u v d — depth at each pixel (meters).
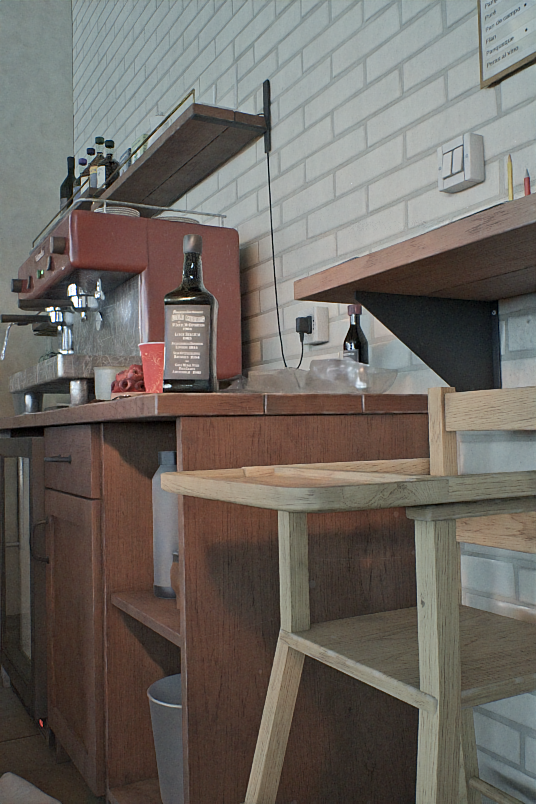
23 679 2.093
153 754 1.574
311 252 1.802
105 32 3.306
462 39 1.350
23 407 2.379
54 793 1.767
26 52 3.705
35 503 1.954
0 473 2.421
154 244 1.826
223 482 0.813
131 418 1.270
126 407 1.269
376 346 1.576
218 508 1.197
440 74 1.404
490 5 1.266
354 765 1.297
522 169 1.227
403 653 0.925
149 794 1.499
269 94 1.986
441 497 0.744
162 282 1.831
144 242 1.814
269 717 1.040
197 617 1.172
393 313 1.180
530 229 0.814
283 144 1.923
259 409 1.229
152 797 1.486
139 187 2.420
